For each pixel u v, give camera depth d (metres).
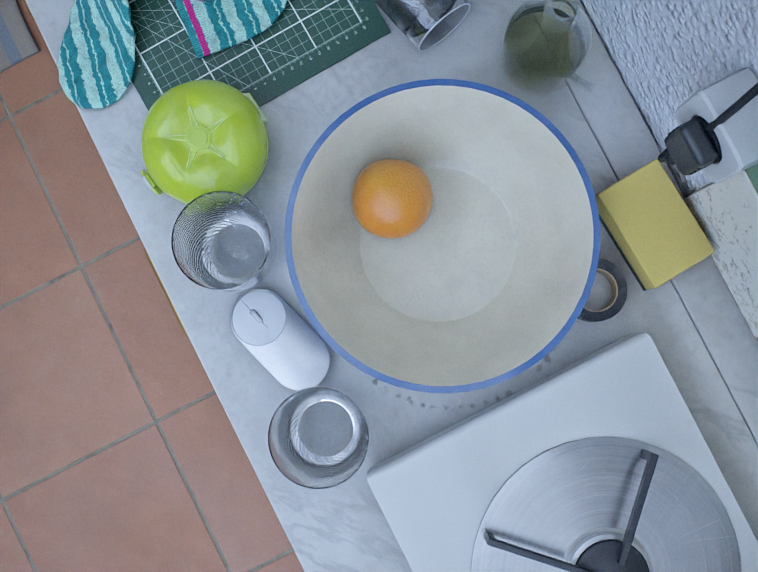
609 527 0.778
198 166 0.774
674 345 0.844
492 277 0.837
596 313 0.827
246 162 0.783
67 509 1.684
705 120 0.652
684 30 0.706
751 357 0.844
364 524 0.834
